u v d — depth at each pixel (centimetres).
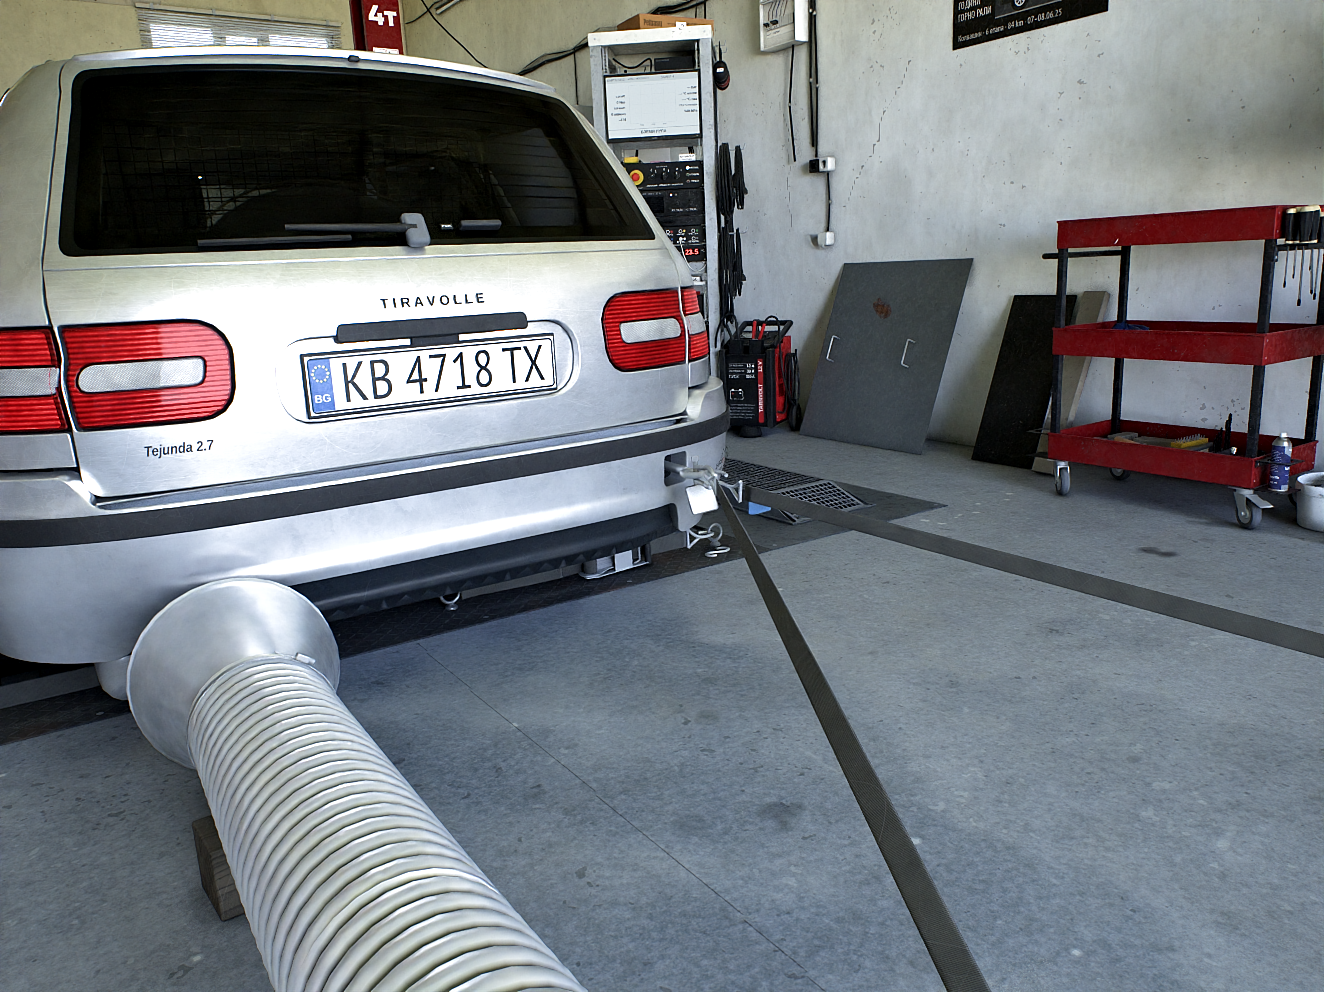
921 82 451.9
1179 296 370.4
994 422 423.7
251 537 177.9
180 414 172.2
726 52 559.8
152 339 168.9
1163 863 143.9
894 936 131.0
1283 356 302.1
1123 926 130.9
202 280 172.5
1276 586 256.5
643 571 292.0
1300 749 174.2
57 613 171.1
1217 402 365.1
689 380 238.5
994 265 435.5
